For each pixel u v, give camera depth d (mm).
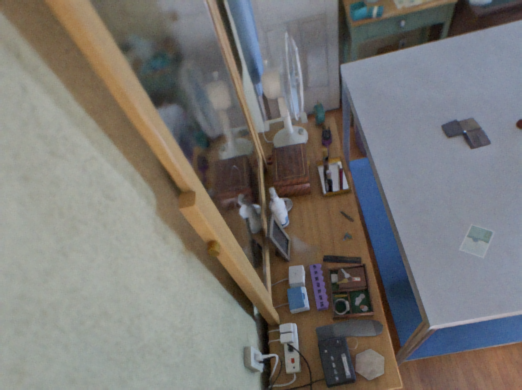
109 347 330
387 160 1219
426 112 1308
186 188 468
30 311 249
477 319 897
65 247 294
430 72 1426
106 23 320
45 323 261
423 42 2466
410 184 1146
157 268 453
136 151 446
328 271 1066
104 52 298
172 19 516
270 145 1460
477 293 918
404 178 1163
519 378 1590
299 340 1000
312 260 1131
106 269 345
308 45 2306
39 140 284
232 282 813
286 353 956
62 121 315
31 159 272
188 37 587
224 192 664
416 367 1694
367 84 1461
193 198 465
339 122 2724
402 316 1592
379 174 1192
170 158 416
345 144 1976
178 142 459
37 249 264
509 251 962
